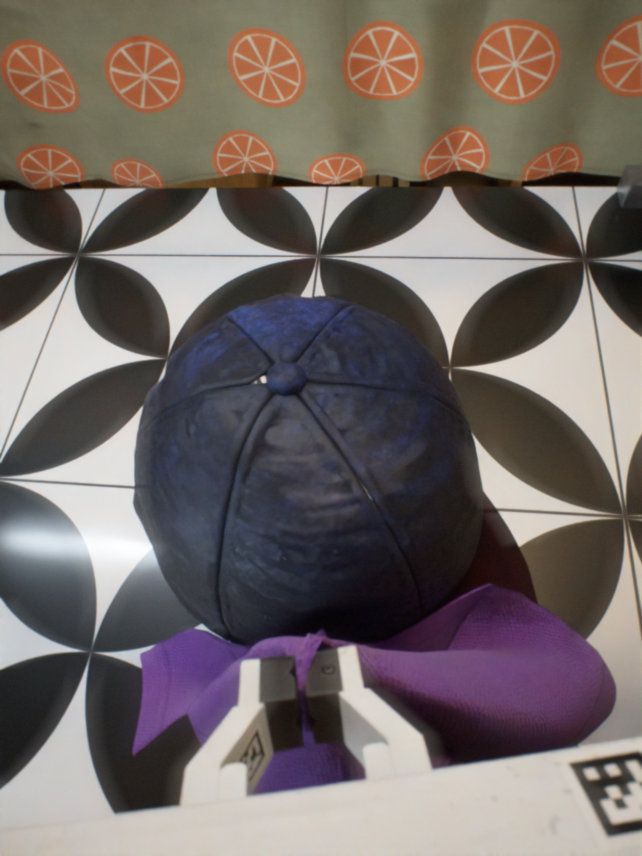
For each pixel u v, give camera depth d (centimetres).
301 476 22.6
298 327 26.5
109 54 64.9
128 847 10.7
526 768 11.4
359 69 65.1
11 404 65.0
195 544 24.4
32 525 57.7
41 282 73.6
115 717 48.6
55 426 63.0
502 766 11.5
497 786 11.1
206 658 33.2
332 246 72.1
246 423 23.2
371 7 59.6
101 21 61.8
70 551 56.0
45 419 63.6
